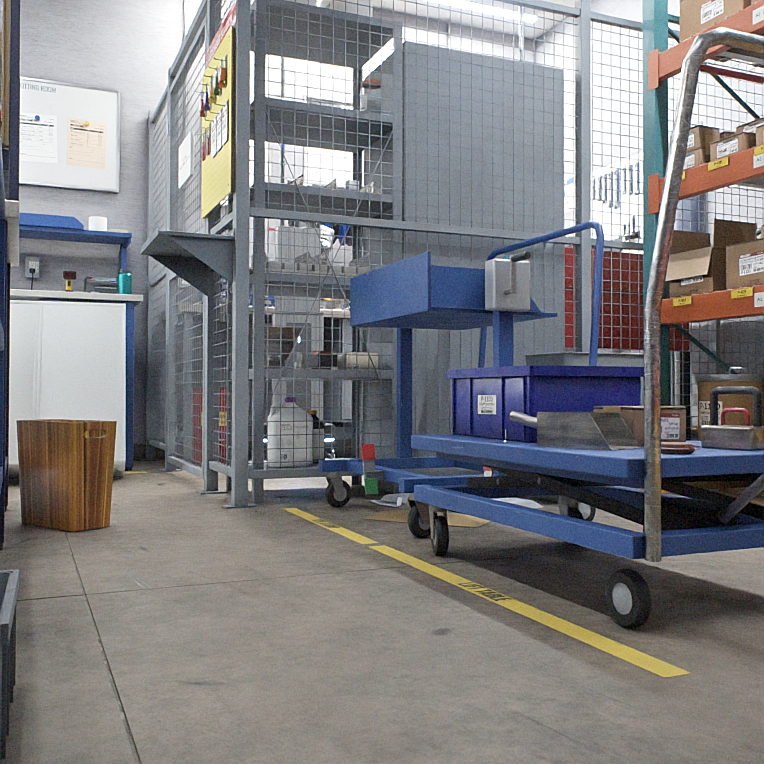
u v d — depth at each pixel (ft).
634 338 12.241
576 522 5.099
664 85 11.542
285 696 3.707
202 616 5.033
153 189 16.583
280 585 5.850
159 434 15.591
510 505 5.869
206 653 4.318
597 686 3.843
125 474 13.807
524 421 5.899
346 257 18.487
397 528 8.335
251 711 3.532
